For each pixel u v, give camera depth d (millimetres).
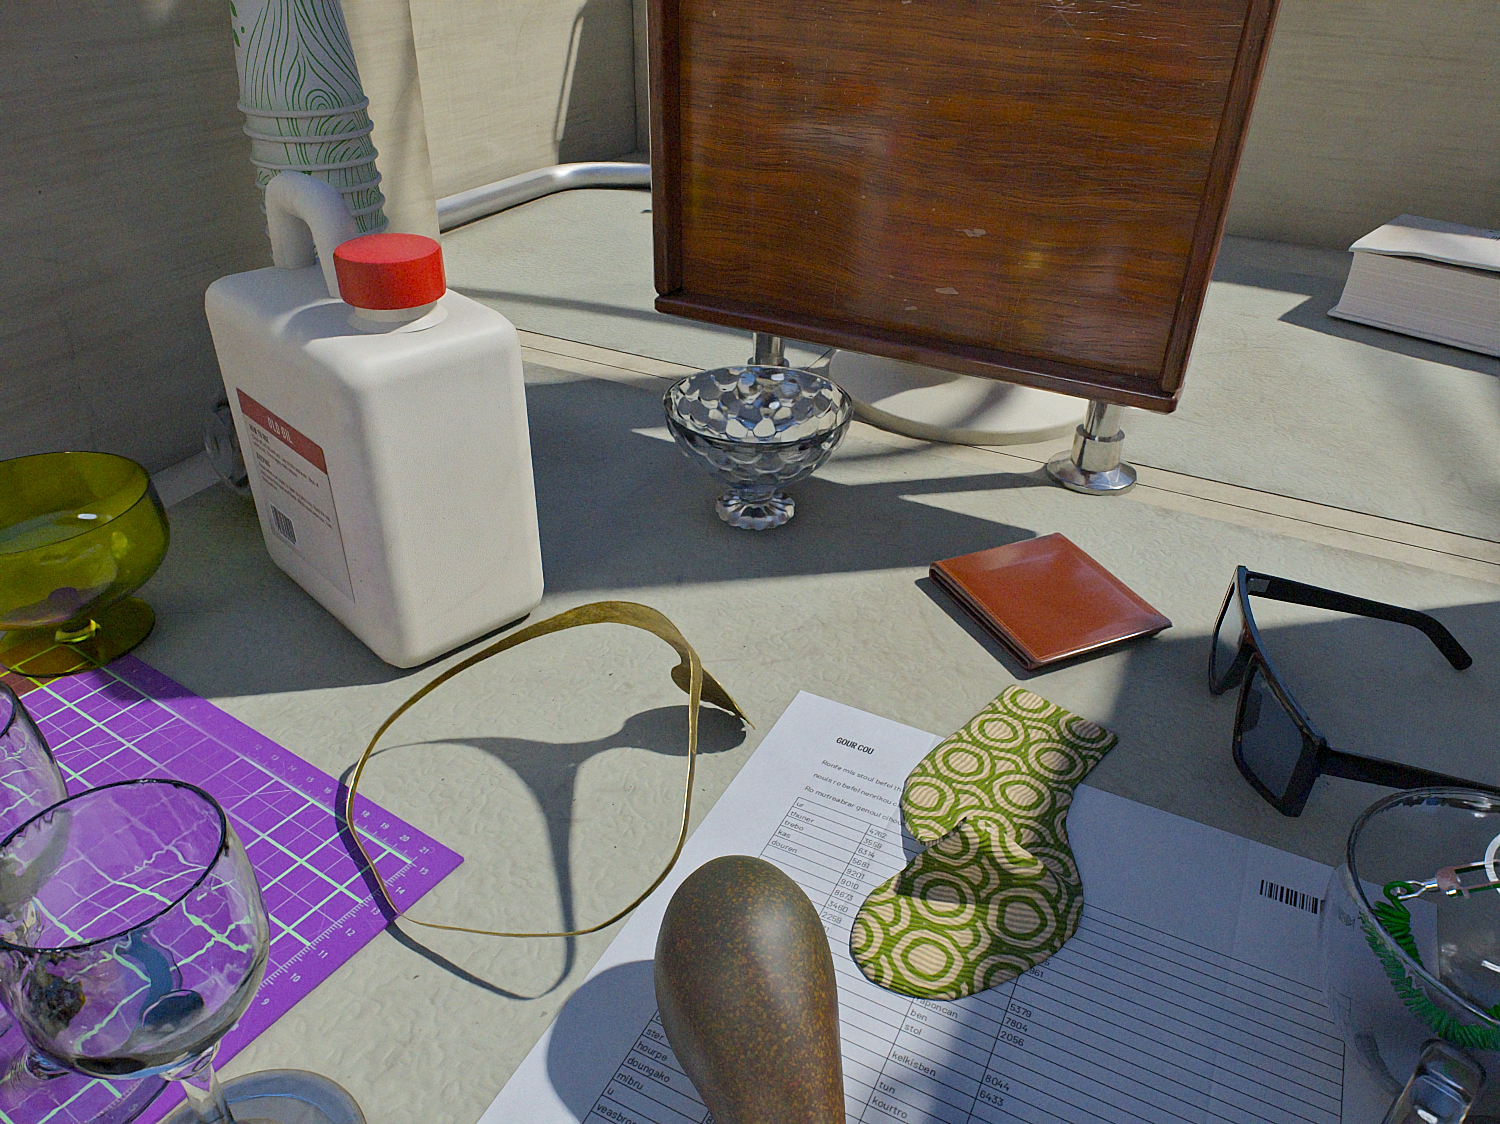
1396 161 1232
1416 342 1037
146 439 740
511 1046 395
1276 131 1269
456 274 1125
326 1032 397
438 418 514
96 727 527
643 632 610
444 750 525
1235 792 516
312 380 490
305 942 427
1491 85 1163
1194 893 463
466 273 1128
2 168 614
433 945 430
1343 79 1217
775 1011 345
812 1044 346
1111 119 604
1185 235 616
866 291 716
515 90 1361
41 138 629
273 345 512
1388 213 1259
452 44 1244
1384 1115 381
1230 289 1156
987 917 444
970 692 573
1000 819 491
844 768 521
